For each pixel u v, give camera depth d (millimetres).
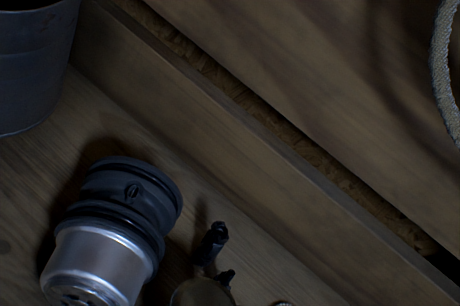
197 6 569
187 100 639
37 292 560
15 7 695
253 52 560
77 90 700
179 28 595
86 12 655
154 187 556
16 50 546
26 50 552
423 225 554
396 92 501
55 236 551
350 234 608
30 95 608
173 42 836
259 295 632
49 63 589
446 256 766
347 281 644
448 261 768
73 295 515
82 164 649
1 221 586
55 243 559
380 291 625
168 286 605
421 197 539
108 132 682
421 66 477
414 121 505
